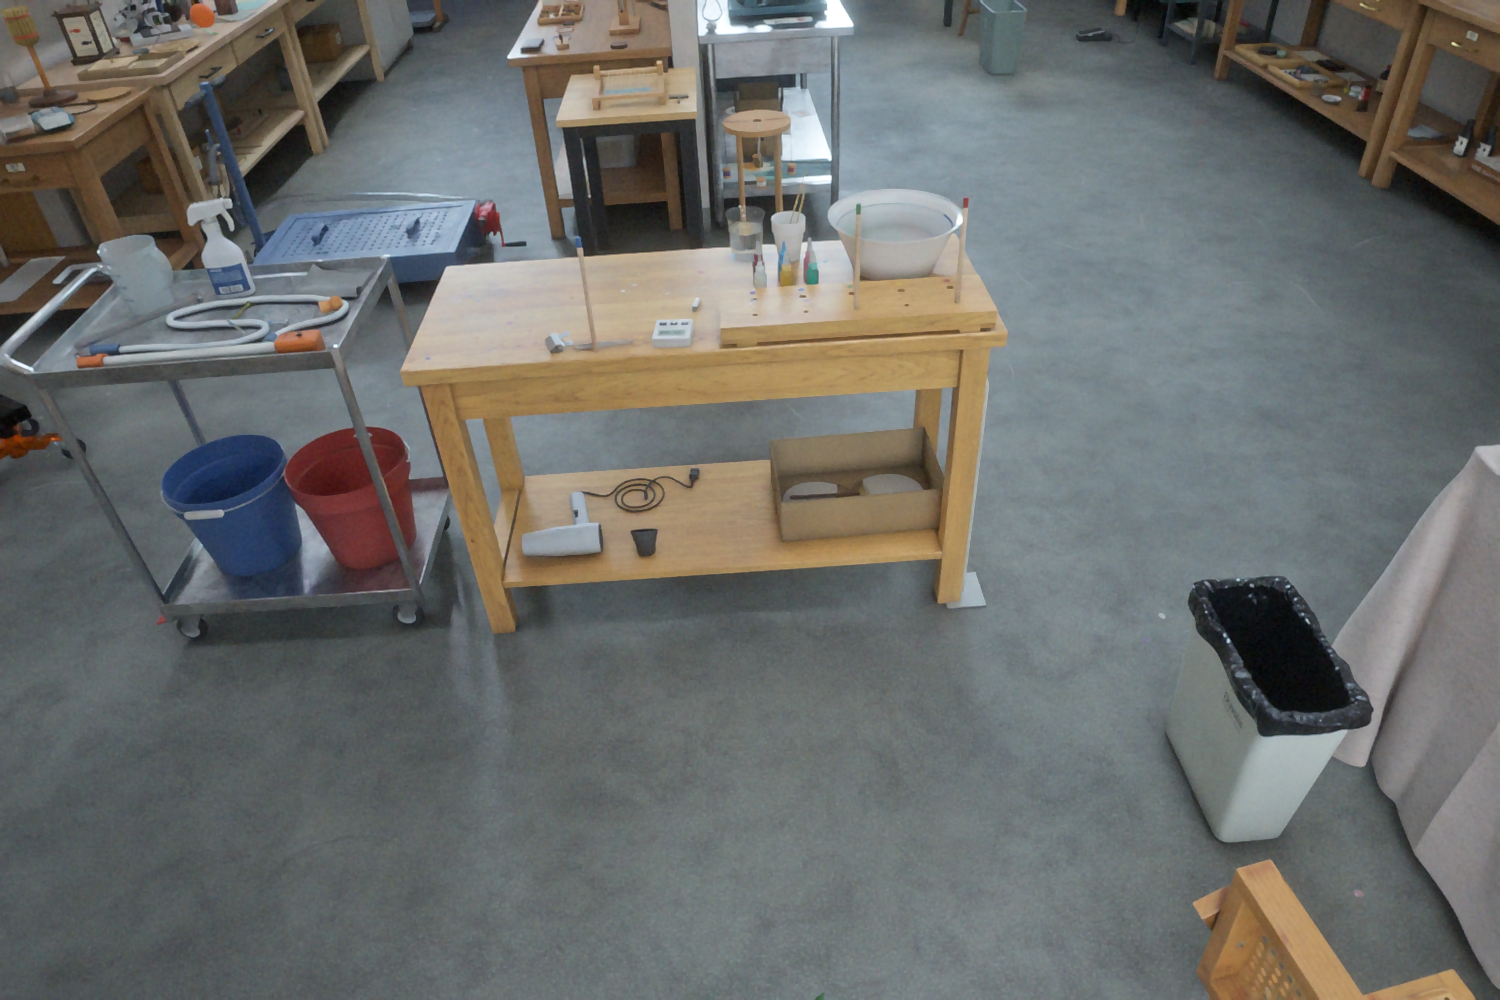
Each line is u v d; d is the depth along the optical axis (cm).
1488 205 374.0
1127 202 431.1
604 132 339.4
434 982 174.0
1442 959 167.6
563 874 189.8
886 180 463.4
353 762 212.9
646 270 223.3
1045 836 191.2
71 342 207.0
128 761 215.5
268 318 212.0
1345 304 351.3
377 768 211.4
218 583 242.0
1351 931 172.6
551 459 298.4
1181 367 322.6
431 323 208.3
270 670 235.4
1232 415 299.8
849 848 191.4
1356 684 165.7
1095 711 214.4
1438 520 166.1
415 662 235.4
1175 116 519.0
